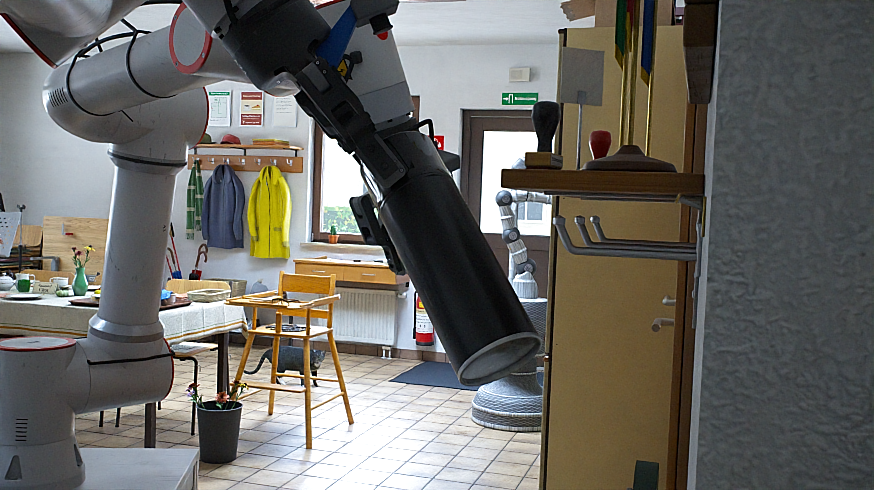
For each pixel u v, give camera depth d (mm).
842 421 310
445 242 615
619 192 825
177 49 914
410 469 4248
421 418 5269
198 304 4563
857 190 306
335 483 3994
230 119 7679
